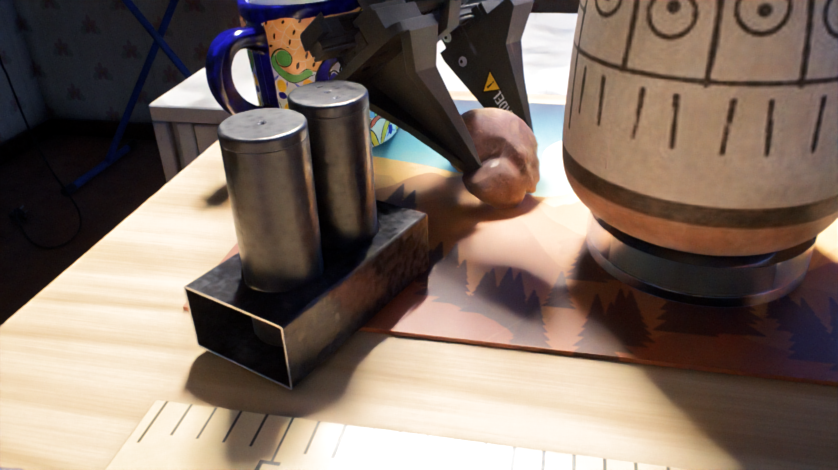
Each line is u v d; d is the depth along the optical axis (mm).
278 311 262
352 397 269
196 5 2272
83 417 265
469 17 410
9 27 2407
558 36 802
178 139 670
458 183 418
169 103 651
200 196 419
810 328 292
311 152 280
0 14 2365
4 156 2411
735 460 238
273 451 241
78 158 2431
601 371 277
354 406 265
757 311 303
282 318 258
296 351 264
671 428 251
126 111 2231
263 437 247
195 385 278
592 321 301
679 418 255
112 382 281
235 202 260
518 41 412
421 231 322
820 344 284
